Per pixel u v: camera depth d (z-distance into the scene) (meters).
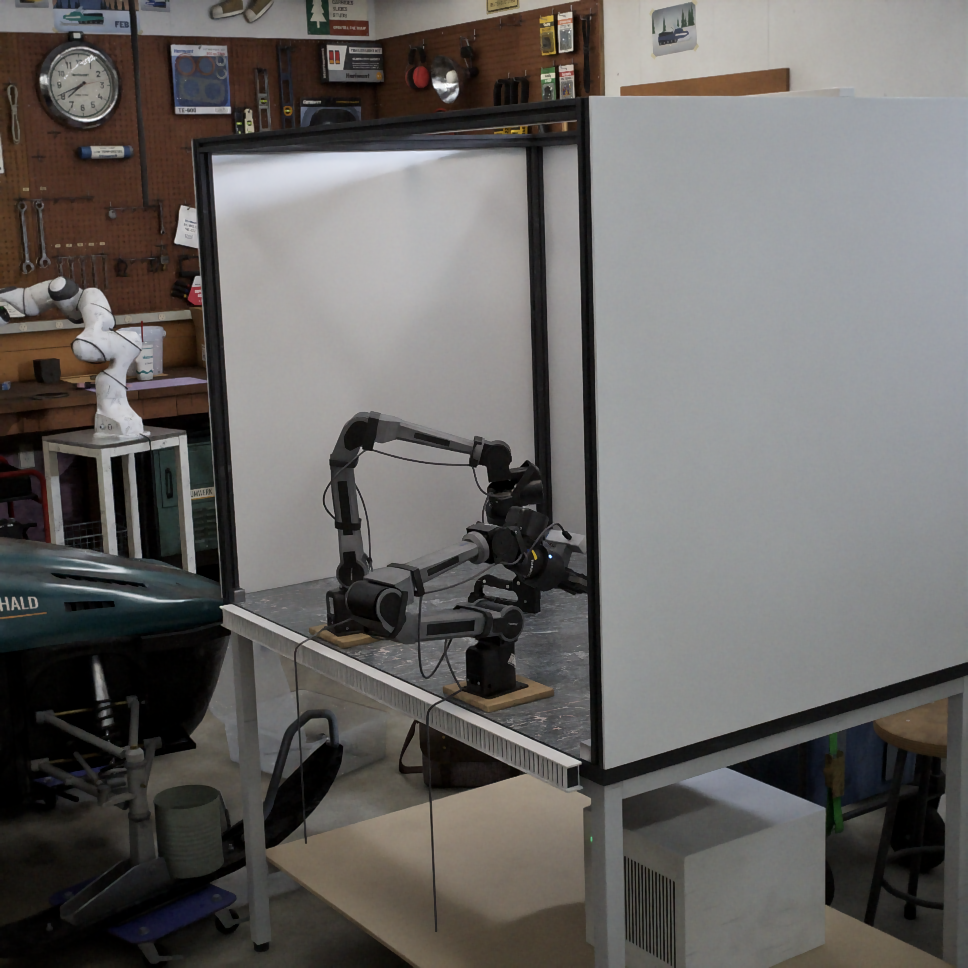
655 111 2.285
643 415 2.348
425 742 4.535
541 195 3.815
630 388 2.327
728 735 2.547
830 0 5.186
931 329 2.688
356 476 3.659
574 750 2.486
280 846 3.651
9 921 3.830
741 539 2.498
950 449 2.758
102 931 3.607
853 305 2.572
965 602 2.837
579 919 3.237
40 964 3.608
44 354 6.926
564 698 2.739
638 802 3.102
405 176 3.628
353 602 2.542
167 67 7.060
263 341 3.478
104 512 5.760
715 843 2.899
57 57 6.732
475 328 3.793
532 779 4.008
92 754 3.912
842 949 3.073
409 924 3.241
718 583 2.482
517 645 3.064
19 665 3.740
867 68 5.091
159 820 3.751
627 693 2.403
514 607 2.720
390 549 3.738
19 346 6.861
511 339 3.857
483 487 3.868
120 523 7.238
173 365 7.265
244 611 3.396
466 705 2.720
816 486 2.579
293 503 3.574
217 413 3.405
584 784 2.466
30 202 6.803
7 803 3.687
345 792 4.577
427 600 3.423
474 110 2.456
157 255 7.151
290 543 3.583
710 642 2.489
